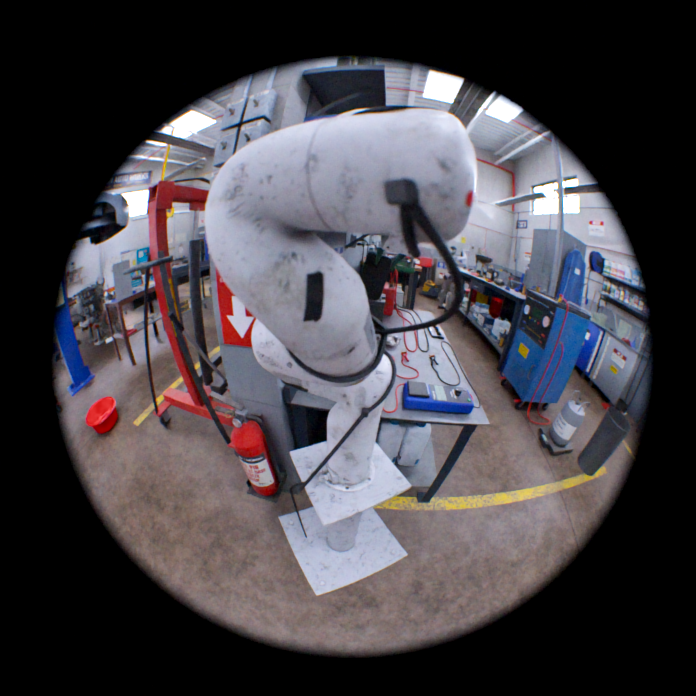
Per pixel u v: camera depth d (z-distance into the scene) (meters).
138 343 2.282
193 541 0.614
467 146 0.060
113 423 1.011
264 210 0.111
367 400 0.327
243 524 0.793
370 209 0.094
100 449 0.781
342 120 0.069
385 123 0.062
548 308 1.291
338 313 0.153
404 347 1.165
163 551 0.482
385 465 0.517
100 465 0.680
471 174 0.068
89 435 0.811
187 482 0.905
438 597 0.500
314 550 0.733
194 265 0.984
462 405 0.706
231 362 0.666
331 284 0.147
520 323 1.726
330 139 0.072
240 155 0.089
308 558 0.692
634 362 1.107
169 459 0.995
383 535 0.822
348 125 0.068
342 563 0.685
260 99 0.245
